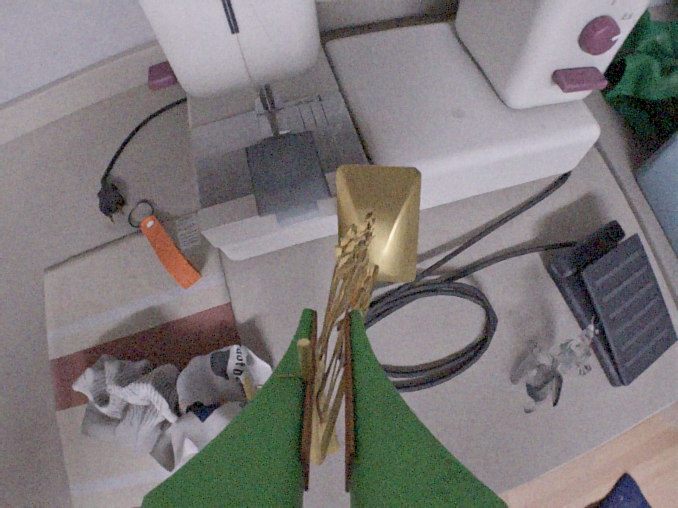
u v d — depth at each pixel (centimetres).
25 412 29.3
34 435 28.5
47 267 34.7
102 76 39.6
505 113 29.2
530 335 30.8
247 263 34.1
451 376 29.4
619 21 20.2
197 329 31.7
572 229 34.1
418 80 30.6
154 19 15.1
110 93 42.4
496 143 28.1
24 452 27.9
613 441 104.6
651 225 36.1
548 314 31.3
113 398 25.7
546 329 30.9
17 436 28.5
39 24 32.0
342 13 42.6
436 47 32.1
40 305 33.2
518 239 33.9
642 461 101.0
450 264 33.3
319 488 27.2
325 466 27.8
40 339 31.9
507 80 26.6
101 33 36.0
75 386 27.7
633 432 104.9
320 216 29.3
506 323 31.3
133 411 27.3
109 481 27.0
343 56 31.9
